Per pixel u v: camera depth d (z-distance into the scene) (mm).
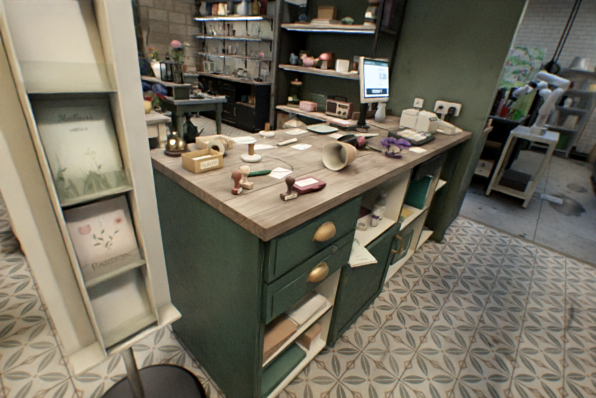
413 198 1858
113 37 527
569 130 5494
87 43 487
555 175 4515
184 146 999
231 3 4662
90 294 654
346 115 2339
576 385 1332
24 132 481
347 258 1073
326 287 1212
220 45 5339
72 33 469
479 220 2815
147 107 2156
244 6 4452
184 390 1135
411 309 1682
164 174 946
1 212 2155
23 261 1718
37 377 1142
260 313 795
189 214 898
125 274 705
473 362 1399
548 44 5675
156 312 752
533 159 5337
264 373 1132
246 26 4757
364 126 1751
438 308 1707
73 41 472
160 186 997
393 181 1420
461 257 2211
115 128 572
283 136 1377
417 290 1833
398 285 1860
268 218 679
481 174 3600
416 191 1832
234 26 4955
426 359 1393
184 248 1002
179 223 971
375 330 1524
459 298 1800
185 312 1188
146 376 1169
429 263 2105
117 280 694
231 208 710
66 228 525
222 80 5059
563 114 5808
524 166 4817
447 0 1888
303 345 1283
